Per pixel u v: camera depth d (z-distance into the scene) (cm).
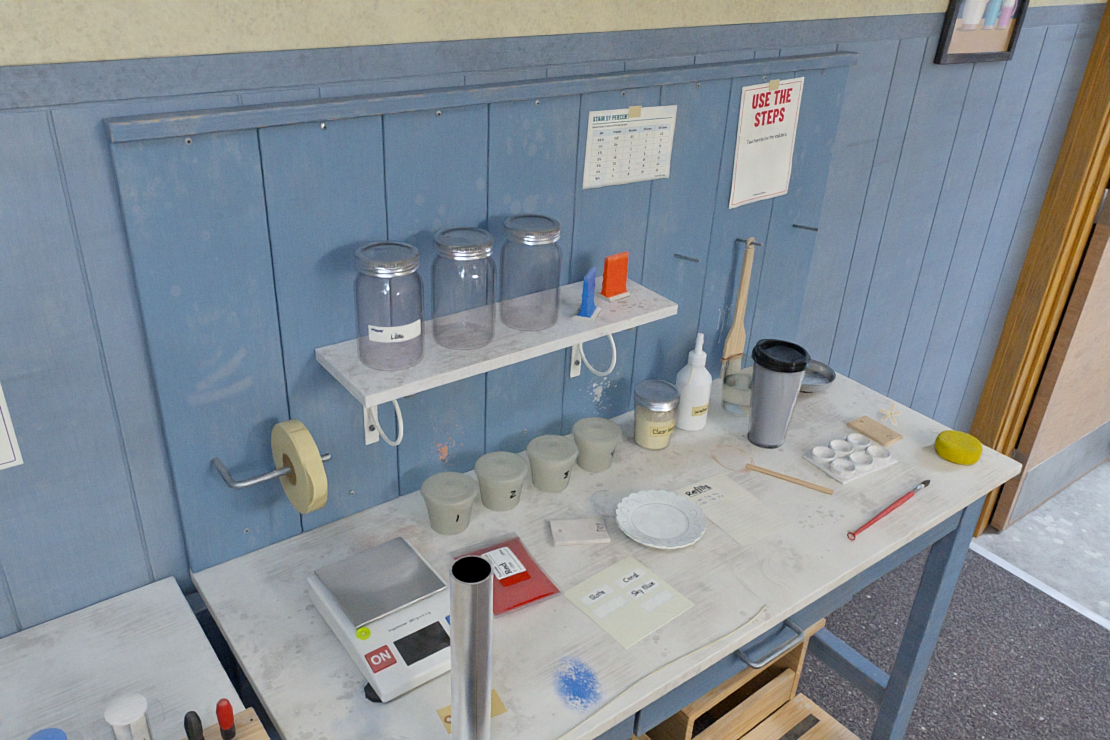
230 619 108.1
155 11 87.2
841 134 163.2
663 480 138.2
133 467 105.4
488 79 113.2
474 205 117.6
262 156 97.8
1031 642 236.3
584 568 119.3
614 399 151.8
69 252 91.4
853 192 173.2
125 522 107.7
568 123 121.6
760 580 118.9
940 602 160.0
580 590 115.4
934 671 225.6
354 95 102.7
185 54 90.7
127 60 87.5
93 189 90.4
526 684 101.5
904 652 166.9
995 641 235.9
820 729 181.1
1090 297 239.5
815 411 159.2
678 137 135.5
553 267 130.8
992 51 181.5
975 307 227.8
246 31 93.1
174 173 92.8
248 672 101.2
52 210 88.9
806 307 179.8
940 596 158.6
